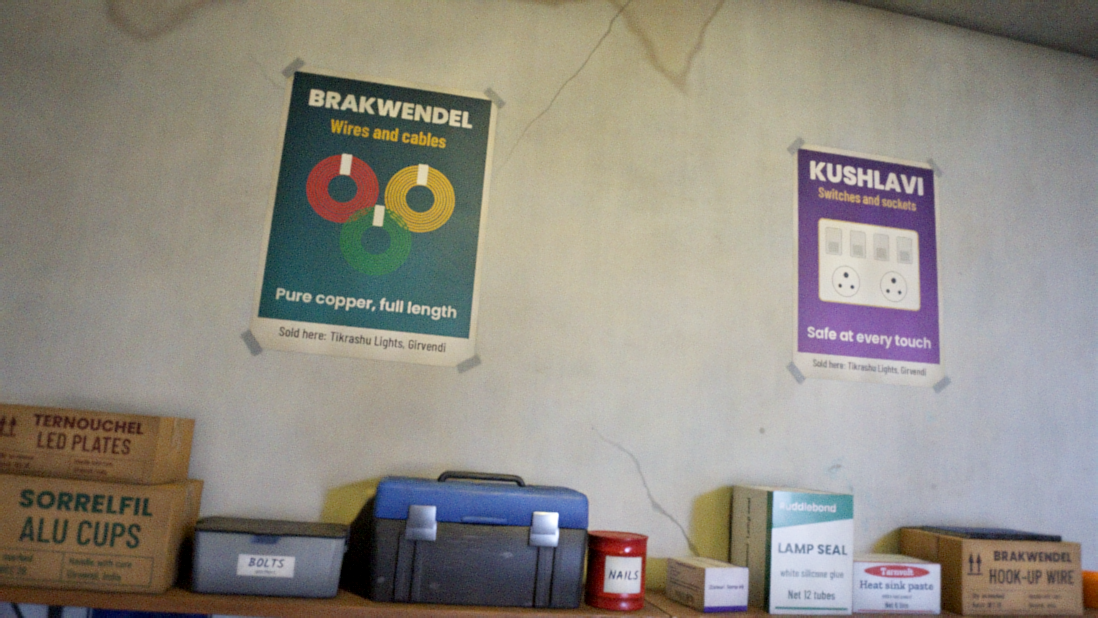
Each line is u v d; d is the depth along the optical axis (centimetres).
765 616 121.3
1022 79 176.7
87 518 104.6
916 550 144.2
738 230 154.8
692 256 151.8
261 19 142.0
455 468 136.0
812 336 154.3
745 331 151.5
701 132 156.7
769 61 162.8
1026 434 161.1
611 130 152.7
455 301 140.8
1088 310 169.8
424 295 139.8
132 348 128.3
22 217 127.9
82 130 132.2
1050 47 179.7
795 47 164.8
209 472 127.7
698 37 160.2
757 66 162.0
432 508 115.5
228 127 137.5
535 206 146.9
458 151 145.5
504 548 117.1
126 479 107.5
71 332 126.7
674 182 153.6
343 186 139.9
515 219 145.7
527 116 149.6
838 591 126.0
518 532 117.8
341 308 136.4
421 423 136.1
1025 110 175.3
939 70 171.9
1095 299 170.8
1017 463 159.5
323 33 144.0
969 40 175.2
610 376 144.5
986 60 175.3
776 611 123.7
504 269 143.7
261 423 130.6
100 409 125.7
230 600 105.8
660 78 156.8
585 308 145.6
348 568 129.7
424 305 139.5
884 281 159.7
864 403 154.3
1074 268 170.9
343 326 136.0
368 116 143.0
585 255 147.3
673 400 146.2
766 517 128.4
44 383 124.6
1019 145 173.2
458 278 141.6
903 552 148.1
